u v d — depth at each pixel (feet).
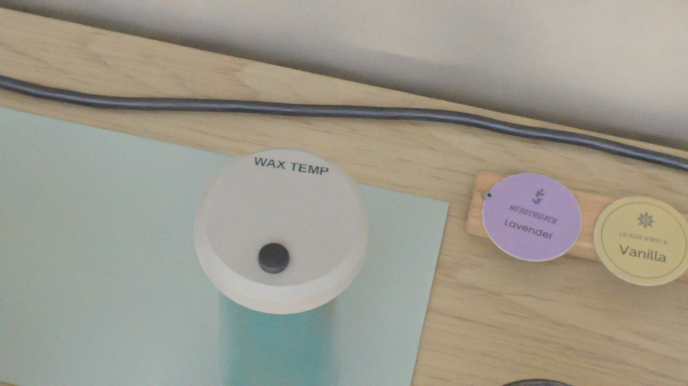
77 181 2.526
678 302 2.471
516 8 2.509
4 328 2.390
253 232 1.978
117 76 2.639
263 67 2.661
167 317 2.412
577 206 2.494
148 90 2.627
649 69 2.564
